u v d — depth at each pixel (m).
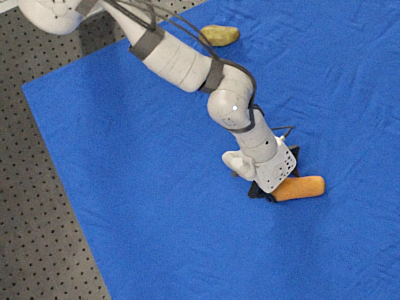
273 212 1.182
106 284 1.149
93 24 1.291
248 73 0.872
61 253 1.166
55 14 0.719
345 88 1.248
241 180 1.199
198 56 0.825
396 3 1.298
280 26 1.286
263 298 1.140
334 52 1.269
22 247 1.169
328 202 1.187
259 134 0.943
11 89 1.254
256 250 1.163
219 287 1.146
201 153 1.214
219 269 1.154
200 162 1.210
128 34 0.775
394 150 1.213
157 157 1.213
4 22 1.294
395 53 1.268
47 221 1.182
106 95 1.248
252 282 1.148
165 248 1.166
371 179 1.198
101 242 1.170
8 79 1.260
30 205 1.190
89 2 0.725
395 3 1.298
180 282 1.149
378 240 1.167
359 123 1.228
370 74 1.256
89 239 1.171
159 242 1.169
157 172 1.205
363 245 1.164
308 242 1.167
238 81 0.861
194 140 1.222
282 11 1.295
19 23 1.293
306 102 1.241
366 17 1.290
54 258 1.163
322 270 1.153
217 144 1.219
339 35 1.279
